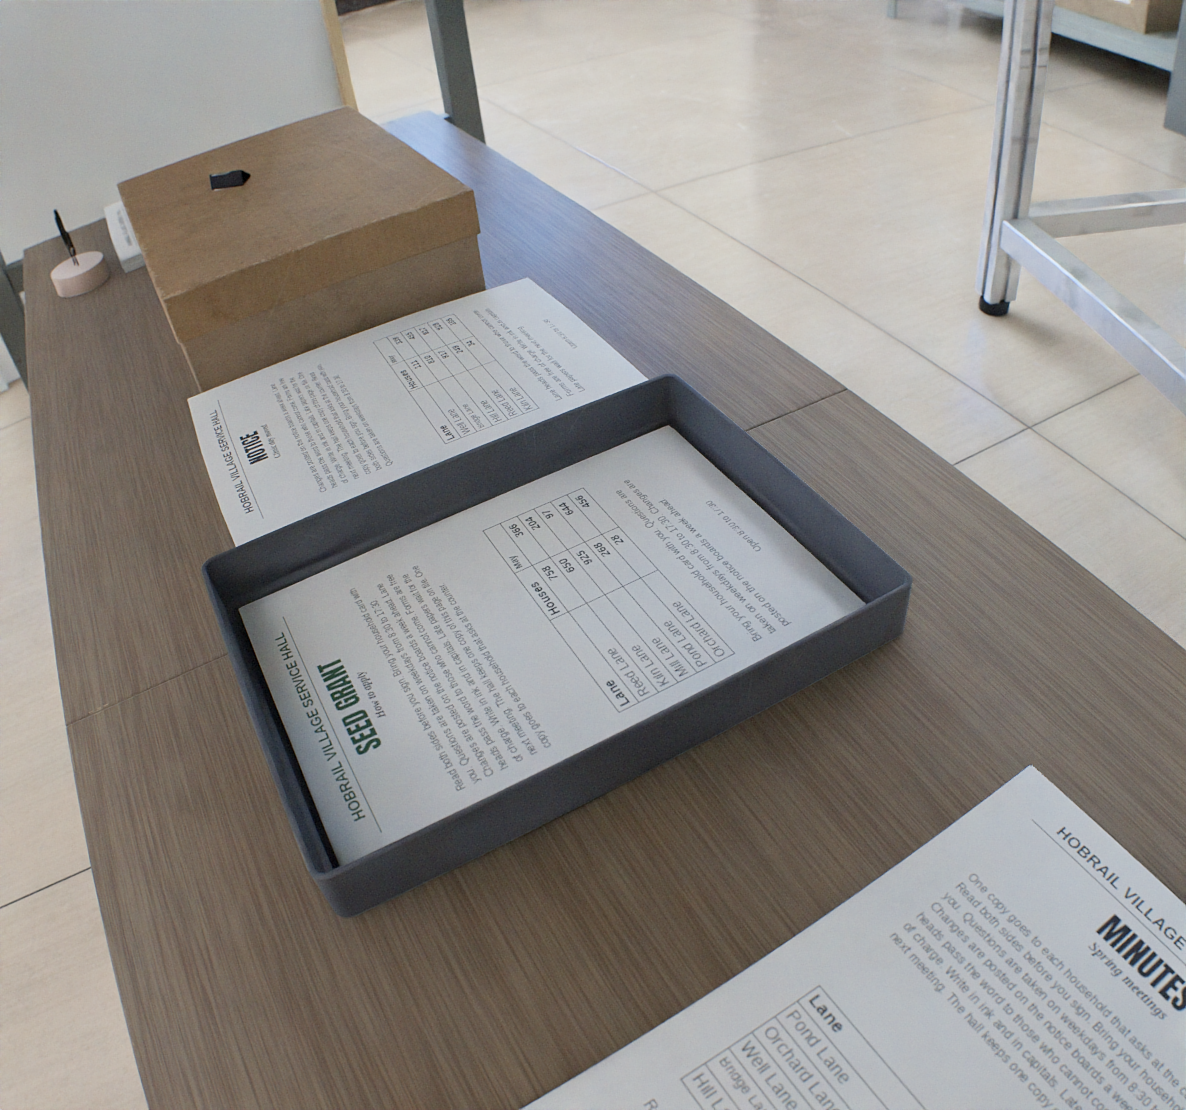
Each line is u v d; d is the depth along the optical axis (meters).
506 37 2.436
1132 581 0.862
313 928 0.426
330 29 1.306
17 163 1.191
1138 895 0.391
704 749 0.479
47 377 0.828
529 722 0.493
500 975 0.403
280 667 0.534
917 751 0.464
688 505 0.600
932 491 0.598
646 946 0.408
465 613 0.552
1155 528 0.908
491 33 2.488
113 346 0.852
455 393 0.685
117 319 0.892
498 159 1.070
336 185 0.802
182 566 0.615
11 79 1.124
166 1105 0.366
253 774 0.491
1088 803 0.431
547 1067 0.372
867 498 0.599
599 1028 0.383
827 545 0.554
